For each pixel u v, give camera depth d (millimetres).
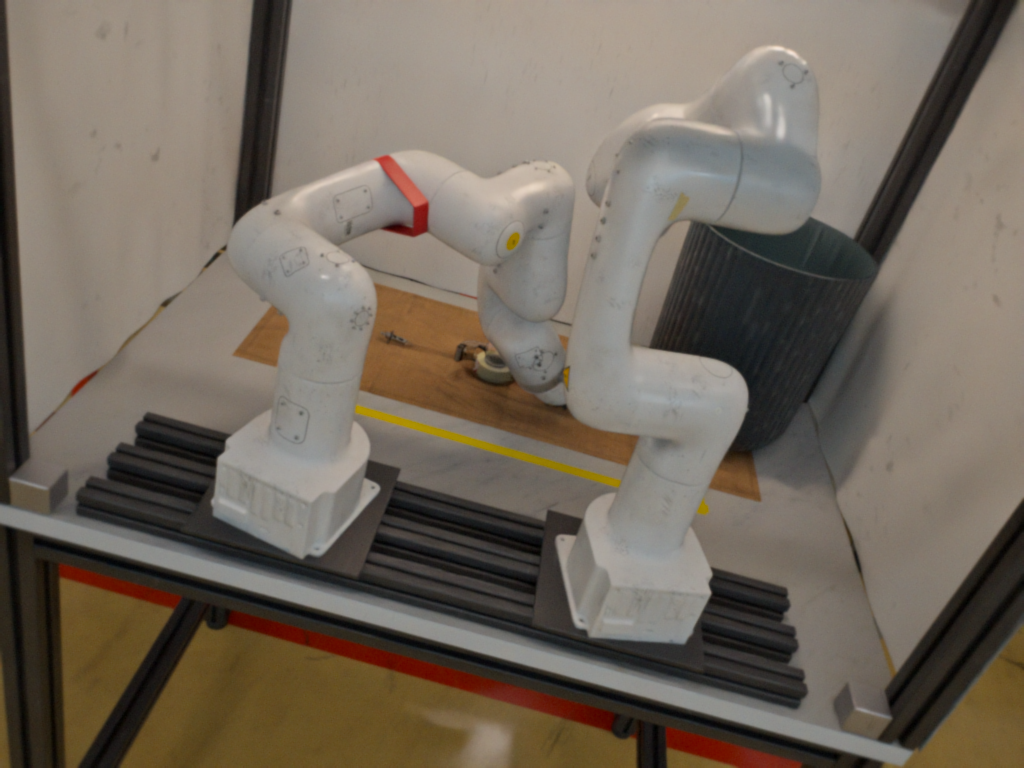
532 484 1108
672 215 713
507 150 1360
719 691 902
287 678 1845
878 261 1334
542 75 1297
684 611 863
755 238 1318
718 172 700
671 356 790
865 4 1201
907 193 1277
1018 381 906
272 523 852
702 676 898
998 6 1147
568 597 904
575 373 764
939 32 1208
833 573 1112
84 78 877
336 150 1386
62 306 958
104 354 1084
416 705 1869
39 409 965
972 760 2133
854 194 1333
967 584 822
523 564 940
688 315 1183
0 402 804
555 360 1127
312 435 843
